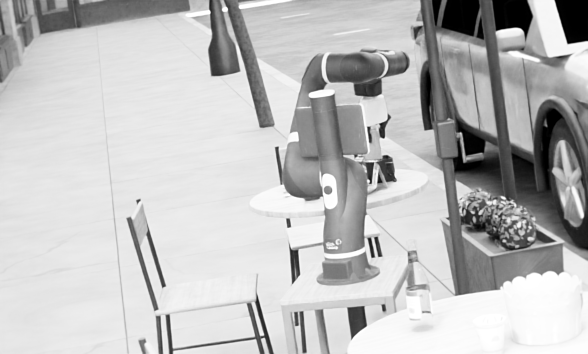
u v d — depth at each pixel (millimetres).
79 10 35604
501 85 6127
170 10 35866
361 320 5484
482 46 8822
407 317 3590
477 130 9083
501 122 6151
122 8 35653
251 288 5246
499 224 5677
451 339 3352
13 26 25841
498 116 6147
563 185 7571
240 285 5315
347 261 4464
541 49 7547
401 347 3351
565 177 7386
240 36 12545
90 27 35618
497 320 3214
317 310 4810
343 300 4349
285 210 5172
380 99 5176
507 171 6190
